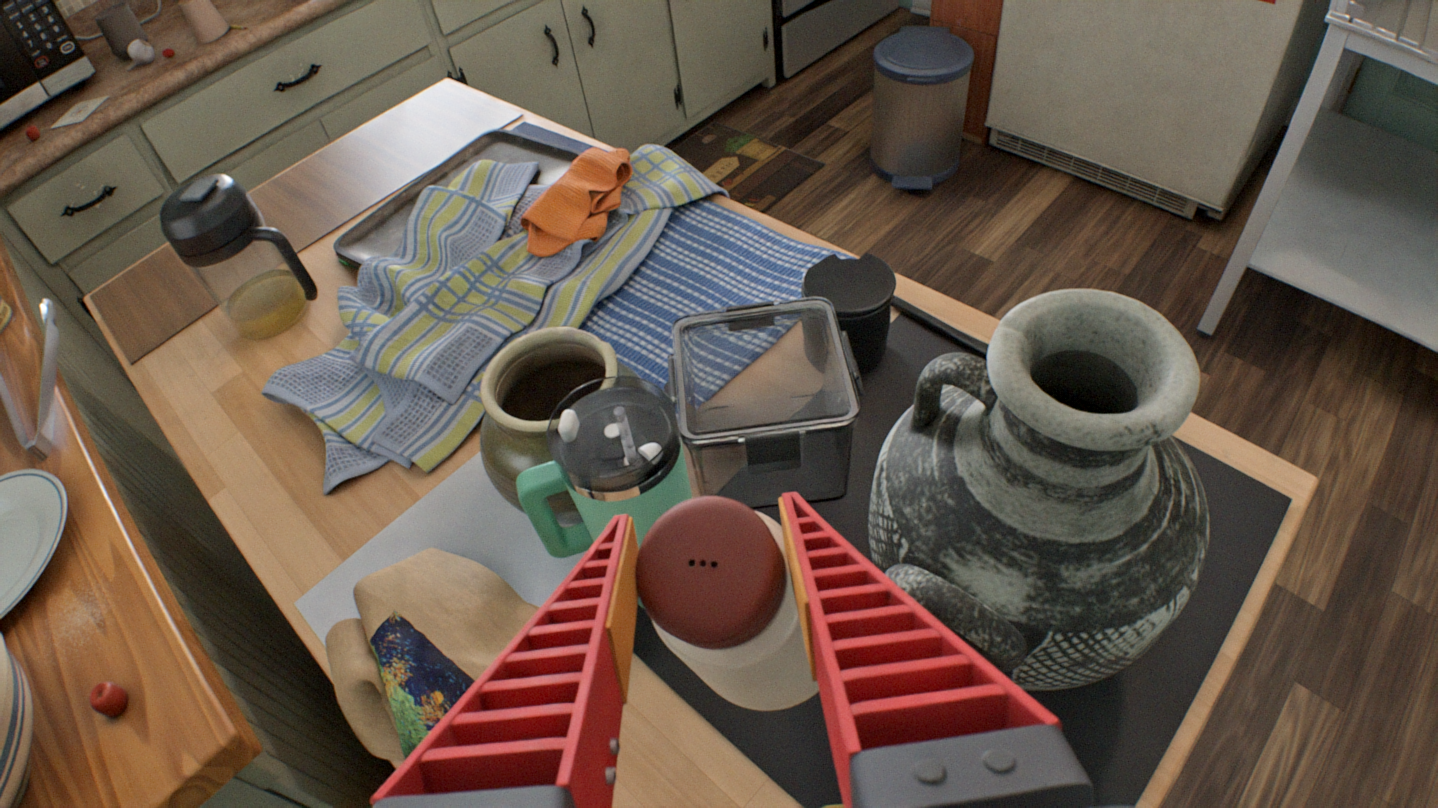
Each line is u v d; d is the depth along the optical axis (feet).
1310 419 5.404
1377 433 5.244
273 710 2.447
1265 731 4.110
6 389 2.629
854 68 9.425
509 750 0.404
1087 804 0.331
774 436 1.735
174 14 5.499
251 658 2.716
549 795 0.368
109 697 1.710
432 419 2.310
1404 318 4.947
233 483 2.327
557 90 7.032
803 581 0.534
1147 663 1.650
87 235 4.708
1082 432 1.055
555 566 2.005
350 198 3.290
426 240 2.768
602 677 0.484
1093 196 7.322
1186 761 4.086
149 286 3.087
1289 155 4.670
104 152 4.551
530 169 3.109
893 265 7.001
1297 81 6.925
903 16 10.244
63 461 2.351
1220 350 5.926
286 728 2.417
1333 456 5.180
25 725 1.555
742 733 1.672
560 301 2.562
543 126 3.487
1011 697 0.389
